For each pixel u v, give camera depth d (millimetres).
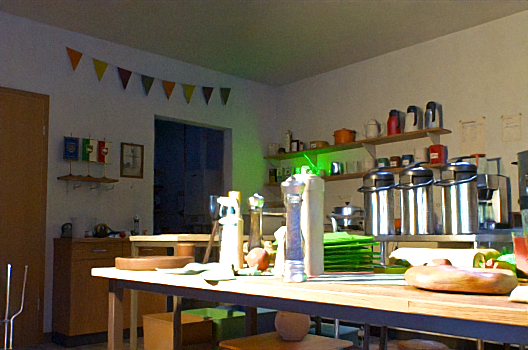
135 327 2477
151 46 4879
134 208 4820
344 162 5399
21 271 4073
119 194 4725
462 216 2230
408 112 4678
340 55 5134
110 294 1852
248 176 5817
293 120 5978
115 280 1841
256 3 3990
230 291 1285
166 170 7896
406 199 2422
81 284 4043
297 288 1120
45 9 4087
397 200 4907
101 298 4147
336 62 5339
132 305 2480
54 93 4376
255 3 3990
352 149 5331
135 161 4846
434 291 1042
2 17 4130
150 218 4929
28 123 4182
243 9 4094
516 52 4168
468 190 2237
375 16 4231
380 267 1521
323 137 5629
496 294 983
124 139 4795
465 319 902
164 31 4526
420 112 4776
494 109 4275
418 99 4799
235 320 2478
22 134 4145
